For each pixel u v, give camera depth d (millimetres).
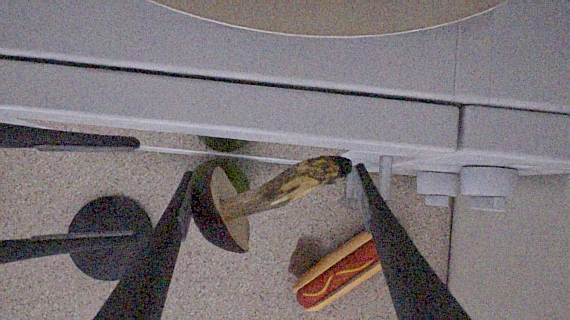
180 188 155
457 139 250
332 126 244
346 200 408
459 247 484
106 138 143
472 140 249
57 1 239
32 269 473
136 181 488
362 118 246
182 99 240
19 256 129
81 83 238
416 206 505
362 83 246
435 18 223
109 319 99
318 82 244
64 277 474
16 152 482
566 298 311
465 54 251
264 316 484
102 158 487
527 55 253
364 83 246
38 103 235
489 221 427
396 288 113
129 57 239
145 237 477
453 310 98
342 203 426
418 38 250
